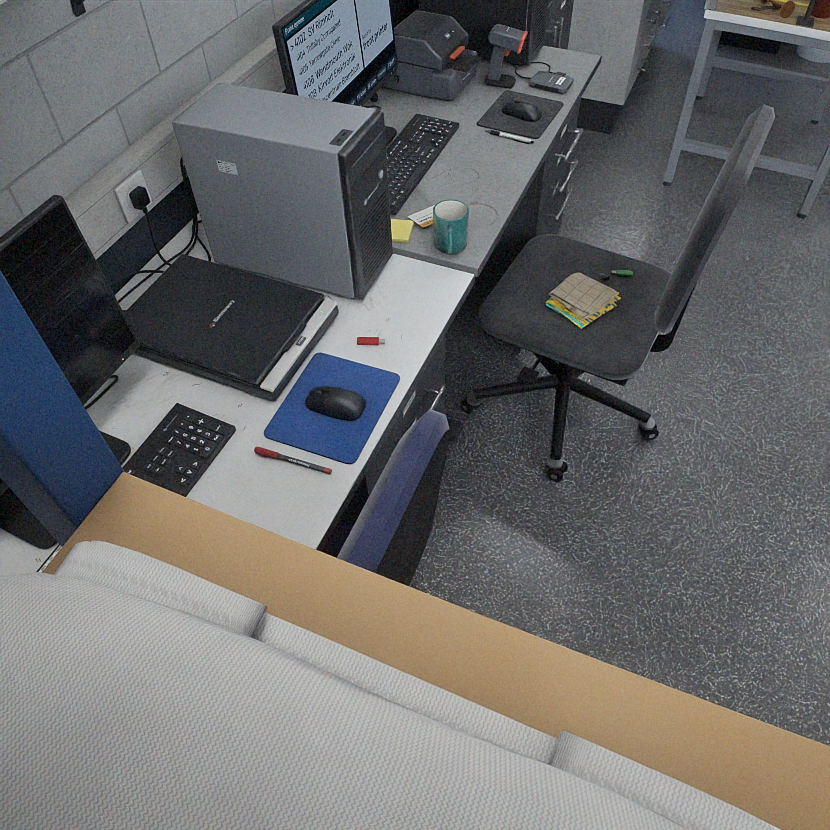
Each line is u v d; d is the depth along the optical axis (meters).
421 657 0.266
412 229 1.666
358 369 1.382
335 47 1.629
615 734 0.246
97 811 0.163
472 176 1.801
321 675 0.191
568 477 2.095
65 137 1.313
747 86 3.601
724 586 1.863
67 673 0.184
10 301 0.238
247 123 1.300
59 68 1.250
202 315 1.421
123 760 0.170
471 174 1.807
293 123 1.295
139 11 1.379
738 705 1.668
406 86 2.064
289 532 1.162
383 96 2.082
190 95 1.599
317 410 1.310
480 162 1.842
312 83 1.579
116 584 0.225
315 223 1.375
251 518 1.180
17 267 1.008
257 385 1.320
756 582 1.867
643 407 2.256
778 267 2.677
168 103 1.542
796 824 0.226
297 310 1.425
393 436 1.447
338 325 1.467
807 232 2.813
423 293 1.523
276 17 1.803
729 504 2.022
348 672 0.210
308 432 1.287
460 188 1.768
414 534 1.057
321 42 1.569
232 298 1.452
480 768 0.171
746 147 1.353
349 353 1.415
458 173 1.811
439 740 0.176
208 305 1.440
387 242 1.532
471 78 2.112
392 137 1.912
